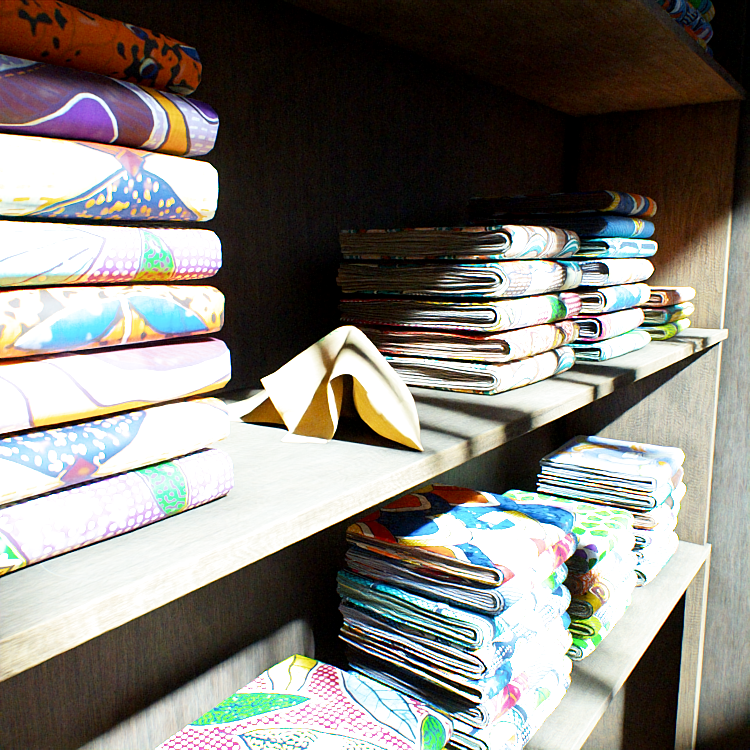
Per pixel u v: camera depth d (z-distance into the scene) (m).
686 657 1.714
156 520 0.454
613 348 1.134
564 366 0.994
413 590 0.980
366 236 0.933
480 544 0.948
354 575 1.032
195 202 0.452
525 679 0.983
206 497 0.478
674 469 1.508
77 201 0.393
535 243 0.874
